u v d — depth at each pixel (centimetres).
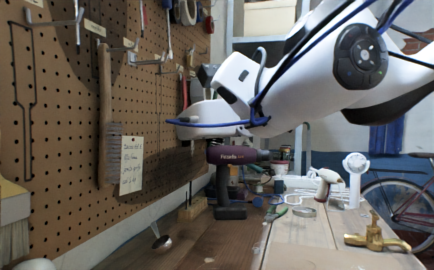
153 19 86.1
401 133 307.8
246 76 45.6
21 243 45.8
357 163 115.0
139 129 79.9
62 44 54.8
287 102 38.9
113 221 70.7
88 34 61.0
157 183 91.2
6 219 43.3
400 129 307.5
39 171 50.9
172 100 99.7
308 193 135.4
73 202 58.3
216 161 97.1
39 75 50.4
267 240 84.5
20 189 45.1
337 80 34.0
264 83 42.4
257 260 71.3
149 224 93.1
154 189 89.5
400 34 316.6
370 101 43.4
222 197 98.9
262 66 43.5
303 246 78.9
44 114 51.4
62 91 54.8
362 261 72.5
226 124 41.0
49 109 52.3
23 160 48.1
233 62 46.1
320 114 38.6
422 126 316.7
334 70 33.8
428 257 304.0
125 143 73.7
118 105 70.7
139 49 79.1
